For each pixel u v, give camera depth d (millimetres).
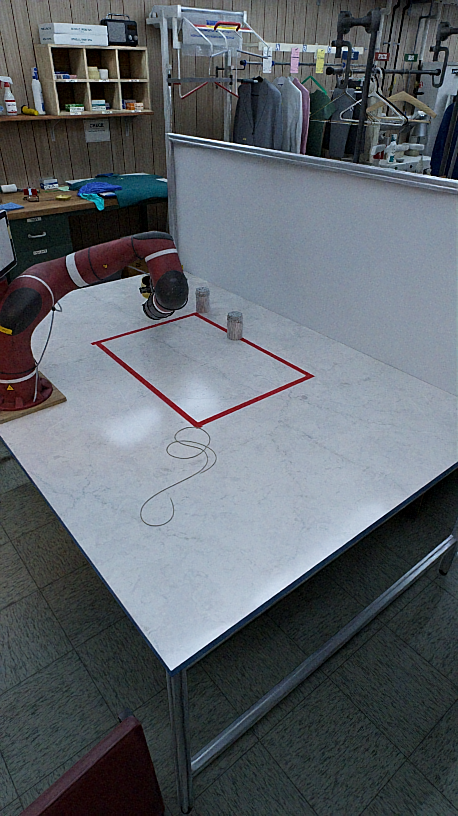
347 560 2084
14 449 1480
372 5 5057
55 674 1679
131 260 1605
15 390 1614
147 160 4296
